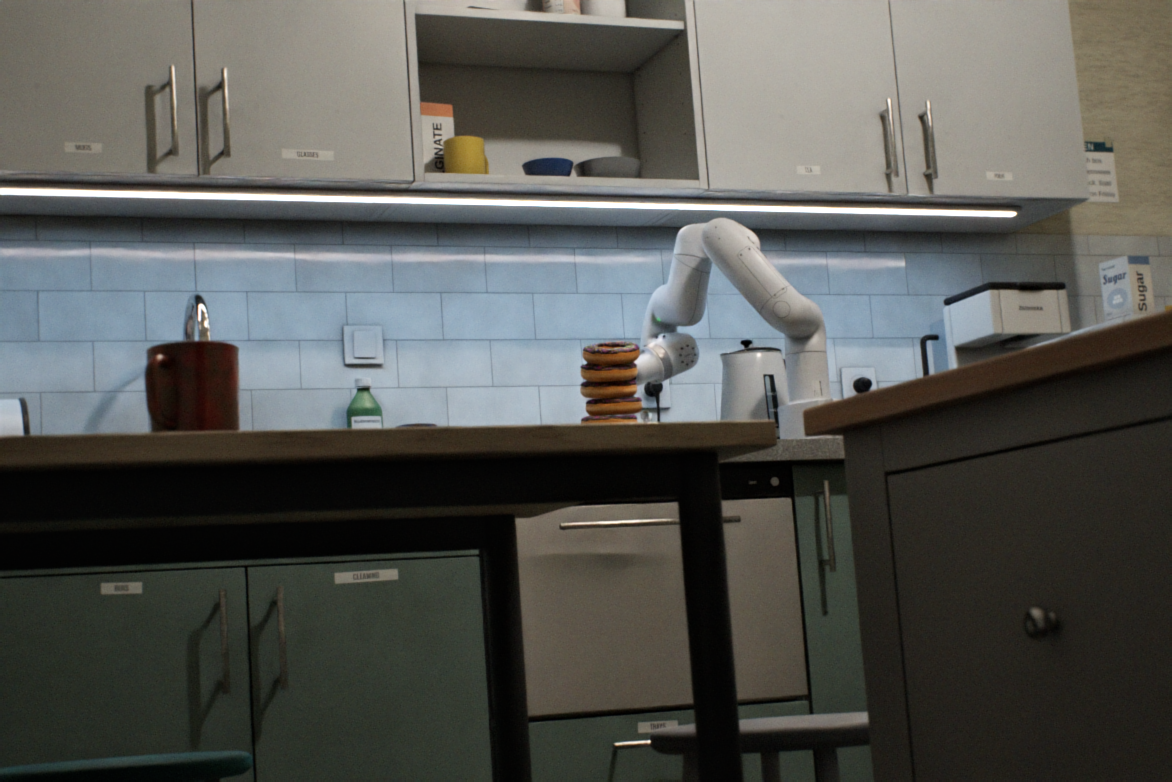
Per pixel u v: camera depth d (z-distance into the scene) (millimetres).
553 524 3291
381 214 3820
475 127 3965
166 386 1659
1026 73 4110
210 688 3047
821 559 3466
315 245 3827
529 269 3980
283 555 2191
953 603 1560
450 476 1650
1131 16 4653
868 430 1669
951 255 4350
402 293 3874
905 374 4255
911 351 4270
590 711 3259
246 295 3760
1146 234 4559
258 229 3791
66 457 1500
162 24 3458
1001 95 4078
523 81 4021
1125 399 1381
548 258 3999
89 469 1542
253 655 3080
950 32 4059
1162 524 1346
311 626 3120
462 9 3684
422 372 3861
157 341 3684
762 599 3406
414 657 3172
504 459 1678
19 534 2103
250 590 3095
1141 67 4637
